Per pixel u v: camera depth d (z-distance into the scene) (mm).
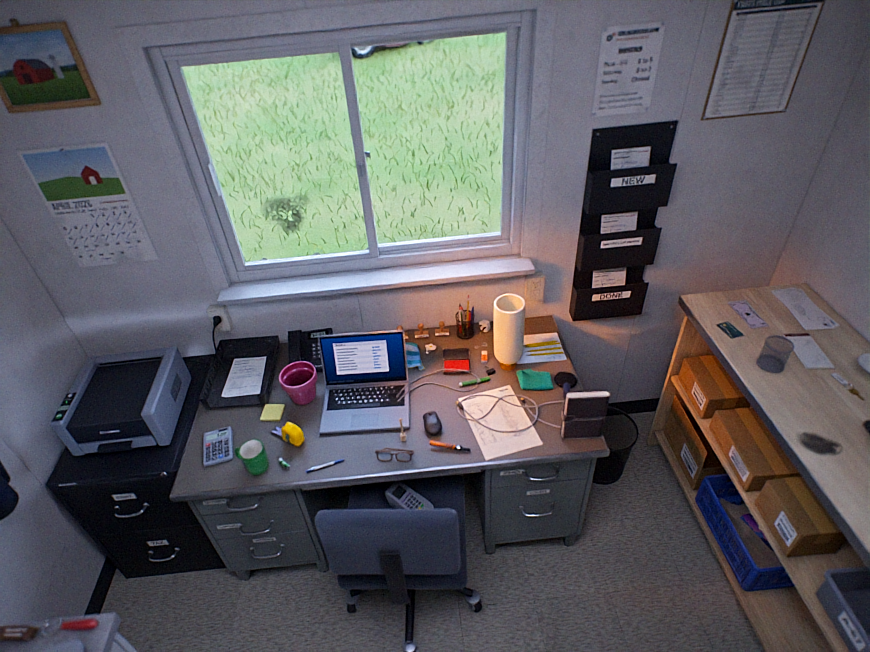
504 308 2106
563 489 2073
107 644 1366
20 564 1915
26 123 1792
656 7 1706
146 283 2207
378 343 2108
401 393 2129
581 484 2060
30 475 2004
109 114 1792
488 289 2346
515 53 1829
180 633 2239
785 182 2122
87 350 2402
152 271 2174
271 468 1924
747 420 2103
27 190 1933
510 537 2267
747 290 2195
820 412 1715
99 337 2362
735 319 2070
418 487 2145
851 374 1823
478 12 1674
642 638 2100
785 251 2309
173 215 2030
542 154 1974
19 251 2066
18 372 1996
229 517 2035
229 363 2353
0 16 1602
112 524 2165
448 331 2385
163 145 1860
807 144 2029
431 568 1683
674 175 1996
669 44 1776
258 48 1727
